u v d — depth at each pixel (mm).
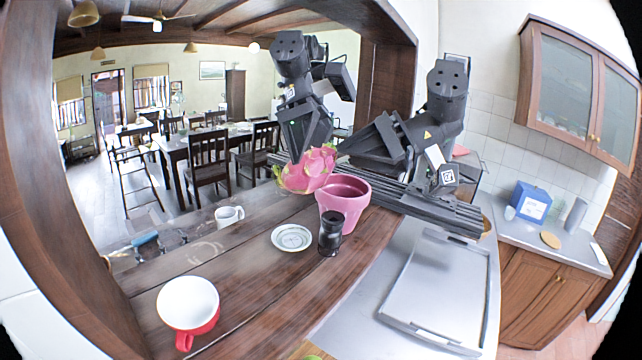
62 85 2313
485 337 266
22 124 52
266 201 944
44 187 88
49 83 102
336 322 412
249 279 375
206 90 5734
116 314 152
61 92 2344
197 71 5294
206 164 1942
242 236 497
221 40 5491
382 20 427
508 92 854
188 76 5133
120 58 3412
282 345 250
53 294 59
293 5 3689
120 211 1898
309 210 632
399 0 435
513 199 867
